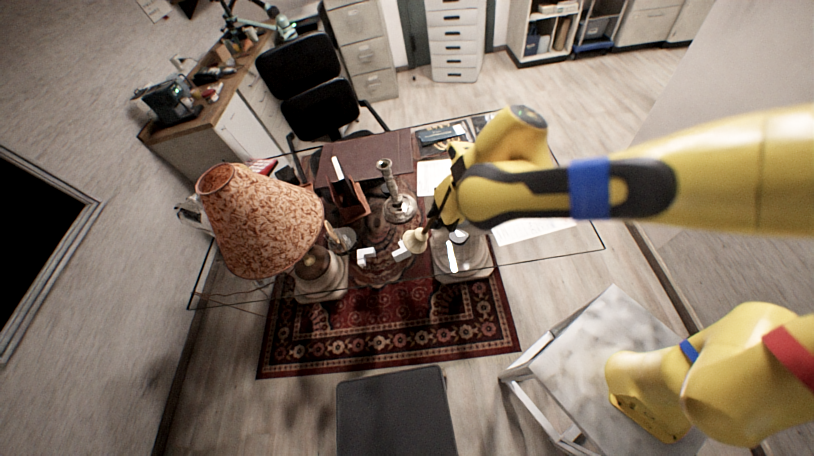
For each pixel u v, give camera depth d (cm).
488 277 163.7
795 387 25.7
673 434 55.8
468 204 36.2
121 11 151.4
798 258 78.4
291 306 176.7
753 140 17.7
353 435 91.3
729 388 31.4
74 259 117.6
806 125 15.5
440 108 268.9
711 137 19.8
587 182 24.6
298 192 75.6
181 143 163.9
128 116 152.2
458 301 159.0
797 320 27.5
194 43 210.8
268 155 215.7
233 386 154.7
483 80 284.2
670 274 135.8
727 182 18.8
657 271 144.2
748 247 94.8
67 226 116.0
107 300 129.0
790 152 15.9
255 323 175.1
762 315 35.8
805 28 65.6
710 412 32.2
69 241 114.6
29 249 101.1
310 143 276.1
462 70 275.9
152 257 156.7
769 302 89.2
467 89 279.6
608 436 58.8
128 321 137.3
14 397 89.3
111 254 134.4
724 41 89.0
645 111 218.2
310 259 97.2
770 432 28.4
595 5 274.9
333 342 158.7
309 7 243.8
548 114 236.2
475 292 160.1
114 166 141.5
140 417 133.2
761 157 17.6
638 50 270.6
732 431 30.3
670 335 67.2
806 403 25.2
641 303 140.0
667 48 264.6
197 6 217.4
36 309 98.6
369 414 94.4
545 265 161.8
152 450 134.9
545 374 68.3
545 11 237.5
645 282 145.3
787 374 26.3
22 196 100.8
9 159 96.8
